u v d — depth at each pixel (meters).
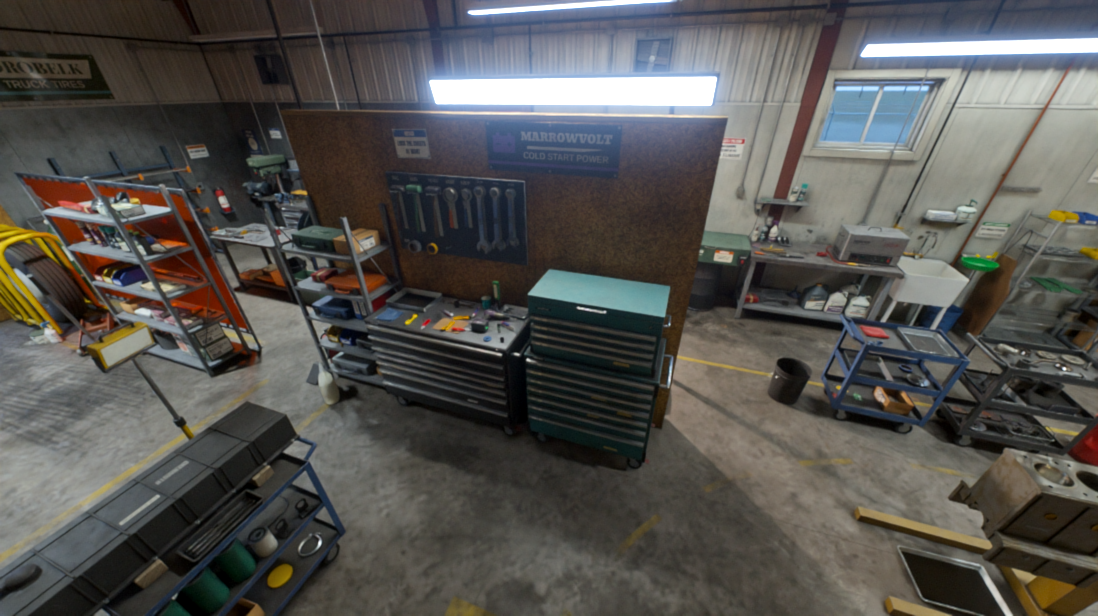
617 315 2.329
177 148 6.411
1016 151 3.796
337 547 2.456
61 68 5.094
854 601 2.236
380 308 3.262
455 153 2.730
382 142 2.886
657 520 2.665
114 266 3.881
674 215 2.432
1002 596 2.251
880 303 4.301
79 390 3.849
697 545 2.518
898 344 3.084
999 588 2.287
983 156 3.895
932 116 3.868
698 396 3.732
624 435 2.794
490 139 2.588
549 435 3.111
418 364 3.118
